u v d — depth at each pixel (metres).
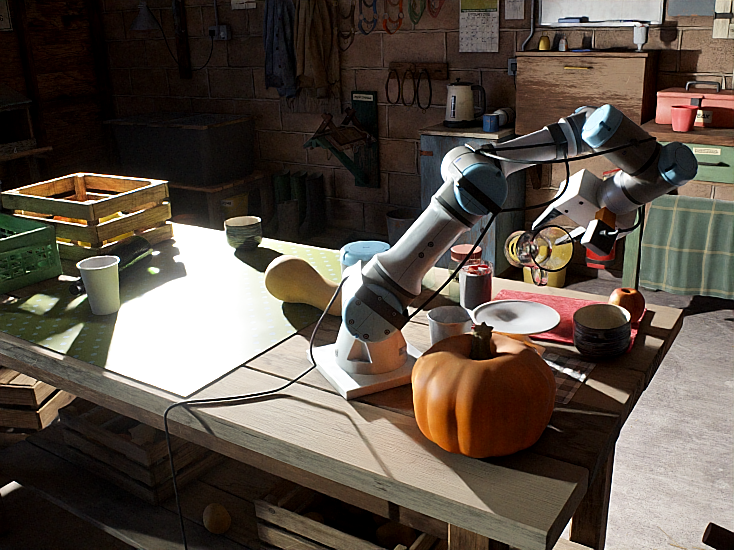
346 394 1.190
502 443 0.986
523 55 3.472
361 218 4.634
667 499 2.126
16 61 4.977
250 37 4.677
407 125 4.243
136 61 5.324
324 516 1.764
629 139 1.020
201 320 1.529
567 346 1.352
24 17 4.879
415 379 1.048
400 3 3.945
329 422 1.133
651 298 3.591
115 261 1.595
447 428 0.994
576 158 0.991
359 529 1.715
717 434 2.435
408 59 4.109
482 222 3.715
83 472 1.986
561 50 3.461
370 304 1.075
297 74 4.294
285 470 1.220
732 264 2.901
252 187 4.772
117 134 4.814
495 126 3.590
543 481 0.969
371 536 1.694
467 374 0.987
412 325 1.470
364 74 4.297
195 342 1.426
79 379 1.356
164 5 5.002
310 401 1.197
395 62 4.160
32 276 1.785
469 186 1.027
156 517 1.795
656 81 3.414
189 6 4.869
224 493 1.881
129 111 5.531
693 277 2.990
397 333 1.269
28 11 4.989
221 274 1.798
